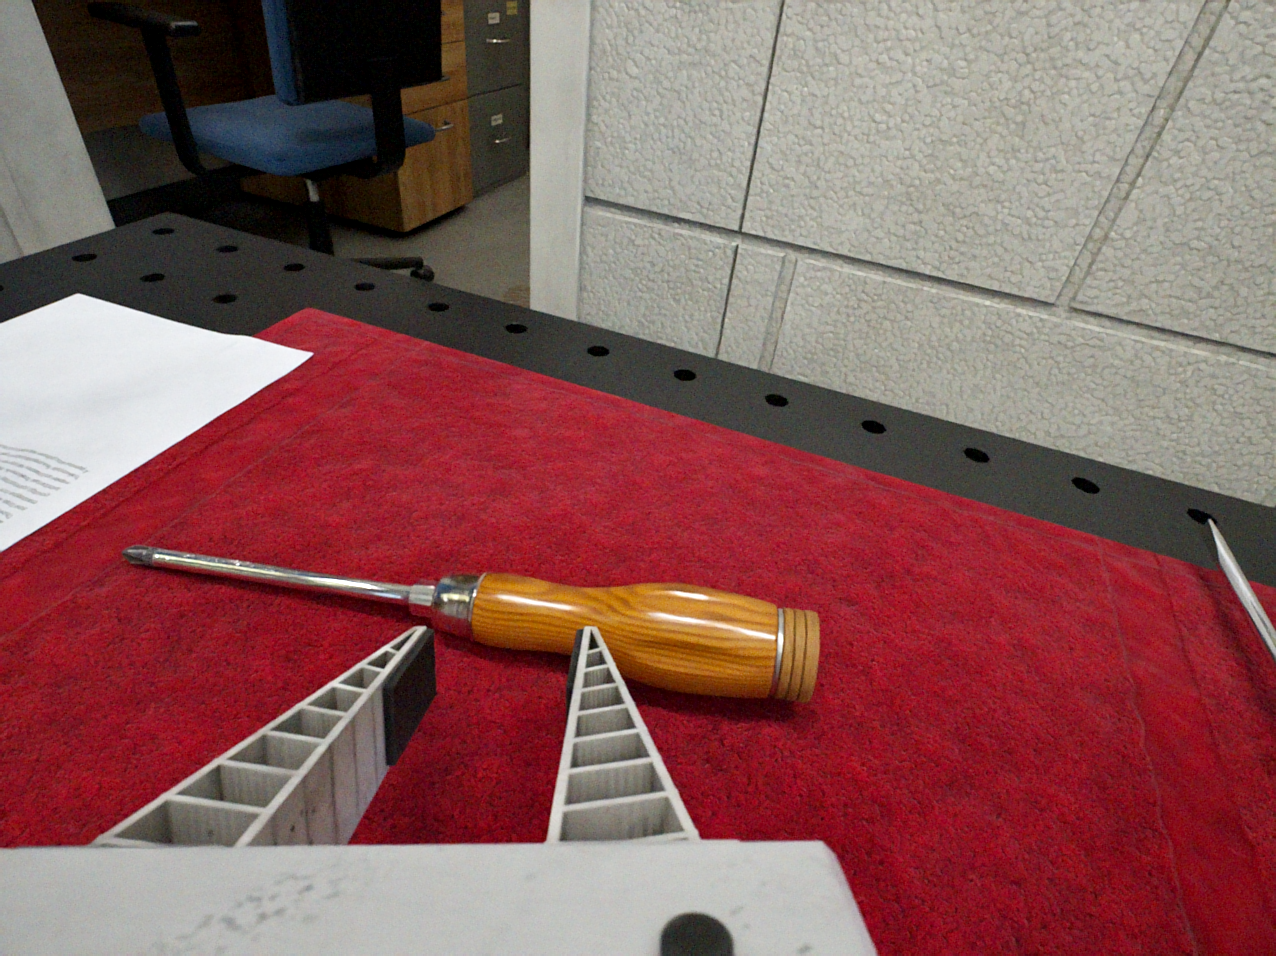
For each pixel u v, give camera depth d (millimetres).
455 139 2338
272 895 62
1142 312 550
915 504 295
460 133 2354
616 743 122
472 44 2367
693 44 554
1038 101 498
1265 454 576
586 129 621
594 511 270
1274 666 227
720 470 299
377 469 275
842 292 623
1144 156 497
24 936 58
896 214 571
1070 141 504
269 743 121
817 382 681
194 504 250
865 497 295
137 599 215
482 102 2519
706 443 313
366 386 320
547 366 360
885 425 350
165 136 1462
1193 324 542
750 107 565
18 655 196
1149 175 499
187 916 60
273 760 122
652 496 280
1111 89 480
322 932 59
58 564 222
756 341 679
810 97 546
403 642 167
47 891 63
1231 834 193
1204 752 213
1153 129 487
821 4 511
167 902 62
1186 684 233
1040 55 483
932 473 321
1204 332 542
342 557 237
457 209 2542
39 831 162
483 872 66
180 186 2191
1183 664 240
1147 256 527
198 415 289
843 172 568
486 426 306
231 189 2362
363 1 1320
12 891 63
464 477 277
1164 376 570
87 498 246
